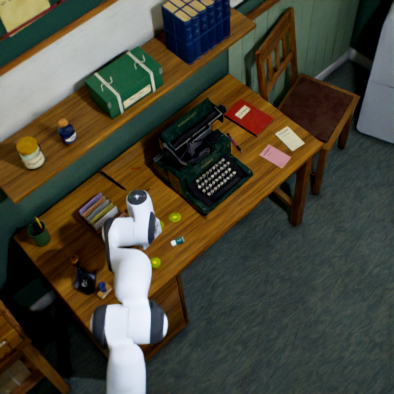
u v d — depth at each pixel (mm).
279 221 3292
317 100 3144
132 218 1957
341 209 3307
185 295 3092
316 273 3109
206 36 2281
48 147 2147
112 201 2577
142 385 1622
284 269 3134
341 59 3843
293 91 3189
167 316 2689
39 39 1998
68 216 2550
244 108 2791
